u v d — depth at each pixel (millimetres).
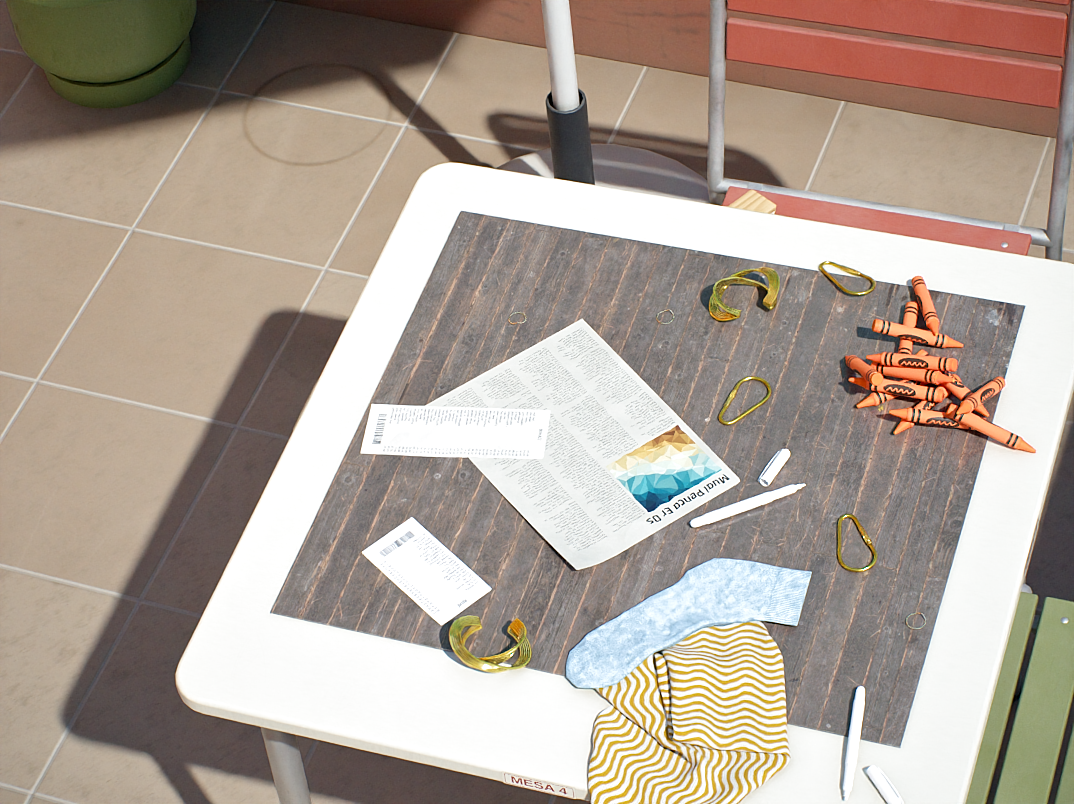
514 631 2746
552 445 2921
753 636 2727
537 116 4368
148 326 4136
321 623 2793
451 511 2874
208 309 4149
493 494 2884
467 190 3196
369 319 3073
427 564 2829
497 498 2880
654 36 4368
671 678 2677
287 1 4605
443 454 2926
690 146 4292
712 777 2621
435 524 2864
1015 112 4219
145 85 4455
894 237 3085
